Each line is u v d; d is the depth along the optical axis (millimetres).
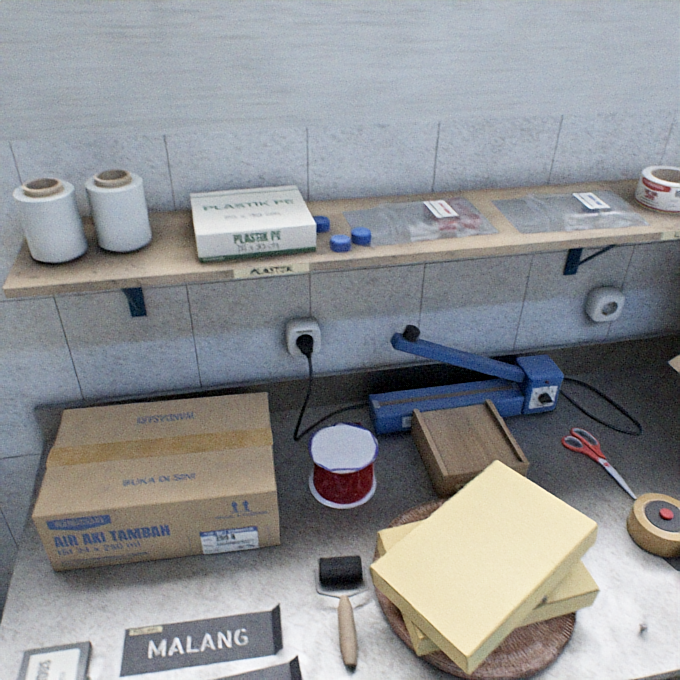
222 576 1133
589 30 1150
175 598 1097
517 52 1146
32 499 1270
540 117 1227
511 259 1403
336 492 1252
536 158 1275
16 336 1263
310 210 1189
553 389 1452
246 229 1004
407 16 1074
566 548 989
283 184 1197
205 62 1050
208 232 993
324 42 1070
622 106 1249
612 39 1169
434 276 1386
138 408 1267
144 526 1100
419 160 1226
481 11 1094
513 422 1474
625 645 1039
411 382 1526
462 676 989
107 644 1028
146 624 1057
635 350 1622
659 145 1316
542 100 1208
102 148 1094
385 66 1113
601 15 1140
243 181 1178
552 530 1018
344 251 1053
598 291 1485
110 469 1134
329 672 996
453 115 1189
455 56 1128
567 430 1454
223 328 1351
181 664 1003
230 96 1089
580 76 1196
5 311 1228
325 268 1037
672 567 1161
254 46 1052
